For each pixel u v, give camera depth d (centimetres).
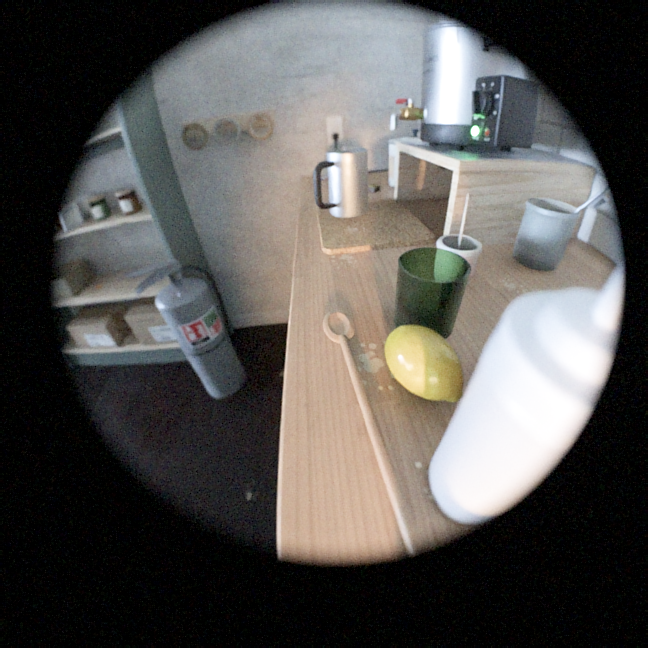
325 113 102.3
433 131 48.1
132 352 133.4
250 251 134.4
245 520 76.4
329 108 101.3
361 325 31.9
